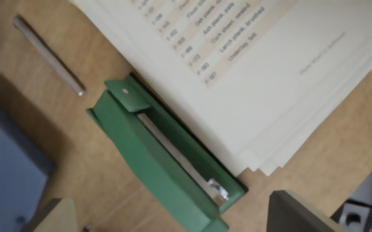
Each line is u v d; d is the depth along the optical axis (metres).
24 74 0.324
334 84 0.206
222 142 0.243
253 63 0.224
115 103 0.230
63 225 0.088
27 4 0.308
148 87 0.267
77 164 0.313
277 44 0.216
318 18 0.202
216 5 0.227
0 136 0.290
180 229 0.278
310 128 0.220
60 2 0.290
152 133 0.233
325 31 0.202
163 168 0.208
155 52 0.252
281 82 0.219
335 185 0.221
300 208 0.089
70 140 0.311
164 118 0.253
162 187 0.209
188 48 0.241
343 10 0.195
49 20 0.299
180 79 0.248
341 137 0.215
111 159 0.294
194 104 0.247
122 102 0.229
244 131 0.235
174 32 0.243
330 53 0.203
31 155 0.315
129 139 0.218
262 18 0.217
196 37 0.237
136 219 0.295
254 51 0.223
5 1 0.322
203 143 0.256
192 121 0.252
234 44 0.227
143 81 0.268
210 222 0.199
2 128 0.290
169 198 0.208
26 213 0.294
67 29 0.291
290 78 0.216
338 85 0.206
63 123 0.312
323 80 0.209
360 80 0.203
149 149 0.212
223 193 0.243
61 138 0.316
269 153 0.232
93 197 0.312
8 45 0.329
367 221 0.837
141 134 0.219
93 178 0.308
